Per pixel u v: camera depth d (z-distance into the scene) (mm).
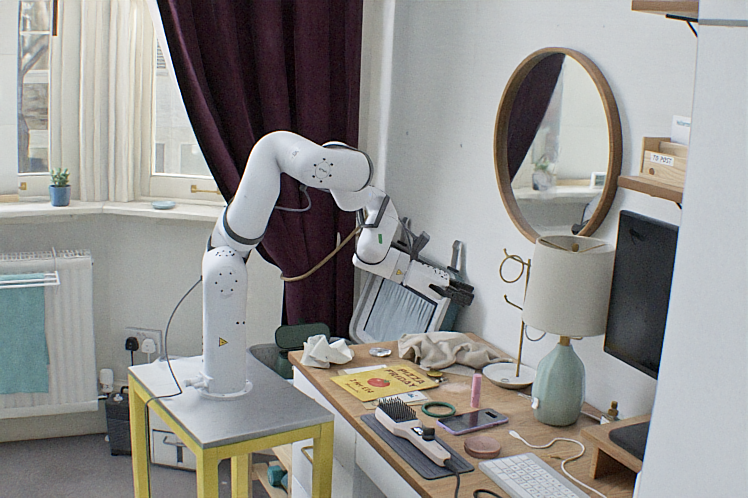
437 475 1538
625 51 1764
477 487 1506
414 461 1587
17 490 2730
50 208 2887
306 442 2096
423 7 2583
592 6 1853
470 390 1954
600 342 1896
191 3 2589
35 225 2977
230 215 1788
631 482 1529
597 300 1669
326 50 2687
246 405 1816
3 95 2850
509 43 2170
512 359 2165
